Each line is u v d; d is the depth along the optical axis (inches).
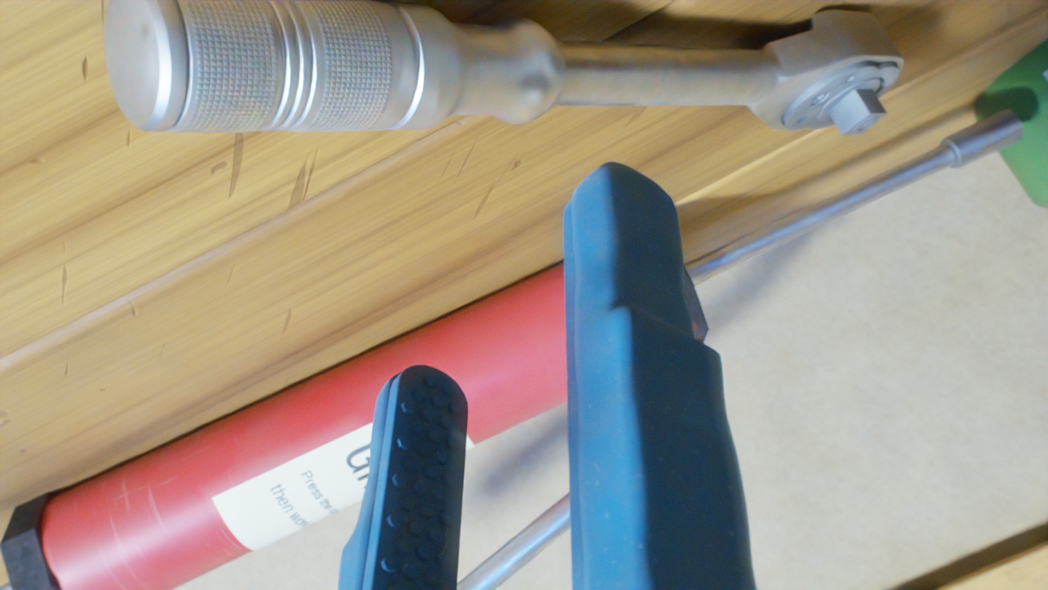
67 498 15.70
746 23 11.67
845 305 22.06
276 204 10.70
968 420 21.02
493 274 15.78
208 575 23.90
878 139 18.24
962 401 21.13
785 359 22.09
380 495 6.95
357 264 13.08
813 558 21.09
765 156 16.57
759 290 22.54
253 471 15.22
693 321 15.68
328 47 7.31
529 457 22.87
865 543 20.94
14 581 15.04
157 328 12.26
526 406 15.74
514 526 22.60
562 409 22.95
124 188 9.25
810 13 12.19
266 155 9.74
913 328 21.64
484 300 16.24
